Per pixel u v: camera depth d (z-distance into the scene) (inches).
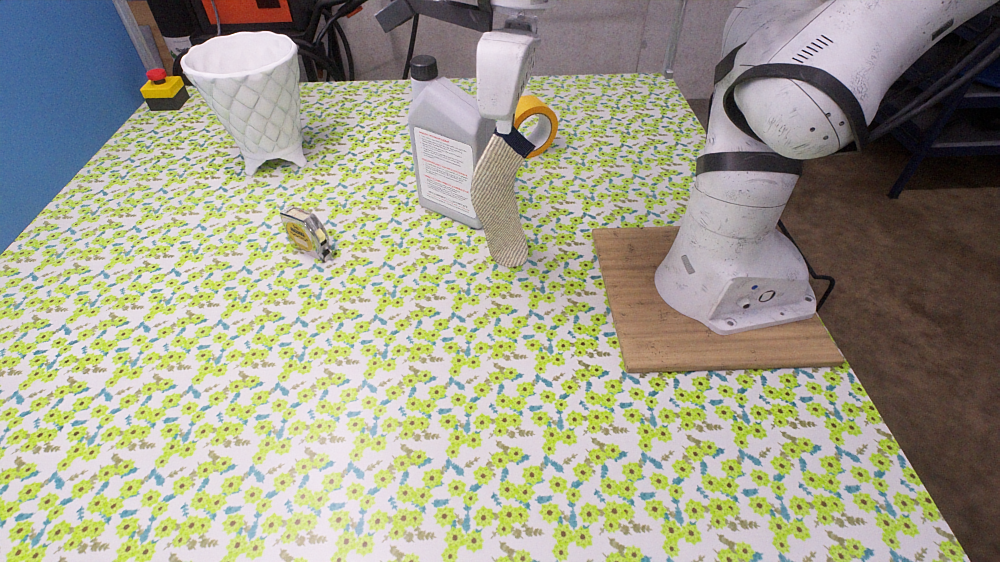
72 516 22.63
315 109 48.43
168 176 41.02
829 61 17.57
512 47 20.92
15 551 21.67
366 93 50.55
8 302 31.70
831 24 18.11
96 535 22.06
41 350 29.06
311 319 30.34
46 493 23.37
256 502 22.93
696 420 25.38
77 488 23.50
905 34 17.76
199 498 23.10
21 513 22.76
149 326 30.17
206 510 22.72
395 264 33.51
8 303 31.64
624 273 31.83
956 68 17.88
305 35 63.92
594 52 87.42
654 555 21.16
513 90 21.26
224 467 24.09
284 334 29.59
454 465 23.98
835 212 80.81
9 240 35.44
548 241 34.84
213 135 45.38
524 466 23.89
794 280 27.78
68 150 40.70
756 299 28.35
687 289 28.70
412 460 24.18
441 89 30.78
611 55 87.89
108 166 42.17
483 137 31.26
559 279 32.31
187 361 28.37
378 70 88.09
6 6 35.75
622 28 84.86
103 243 35.44
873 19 17.67
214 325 30.14
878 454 24.02
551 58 87.84
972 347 62.37
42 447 24.94
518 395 26.53
